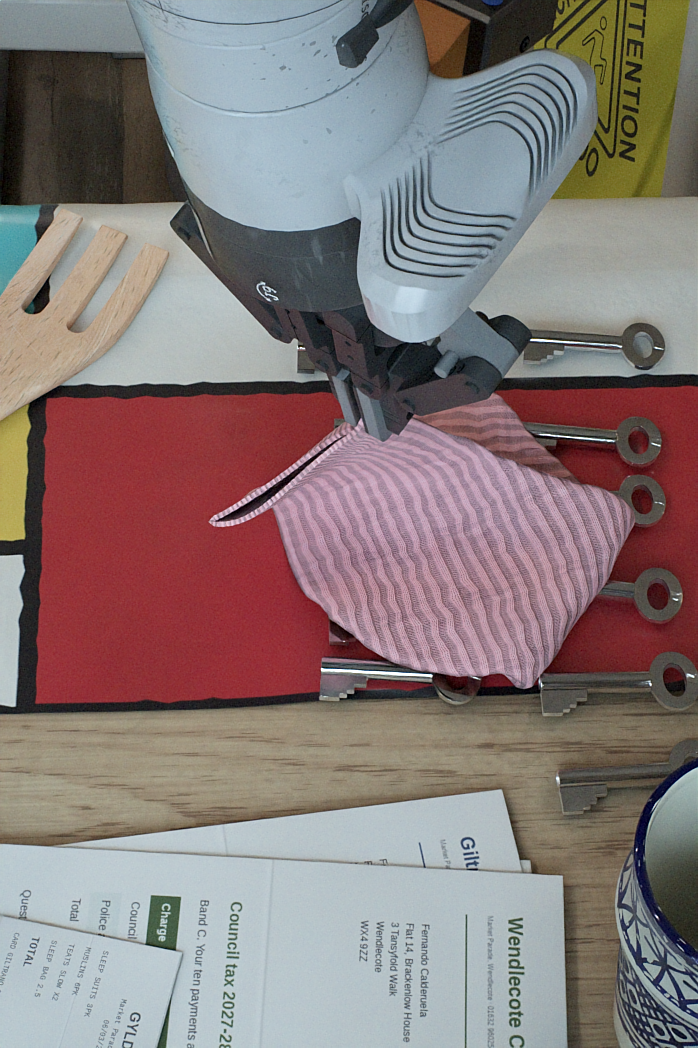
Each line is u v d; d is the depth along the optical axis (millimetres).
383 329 551
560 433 841
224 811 737
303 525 807
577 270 902
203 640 780
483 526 794
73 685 765
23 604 787
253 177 549
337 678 765
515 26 624
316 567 795
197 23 498
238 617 787
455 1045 679
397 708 767
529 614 766
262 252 583
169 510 818
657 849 645
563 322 889
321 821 730
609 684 767
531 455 820
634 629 792
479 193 543
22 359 852
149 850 720
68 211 896
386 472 796
